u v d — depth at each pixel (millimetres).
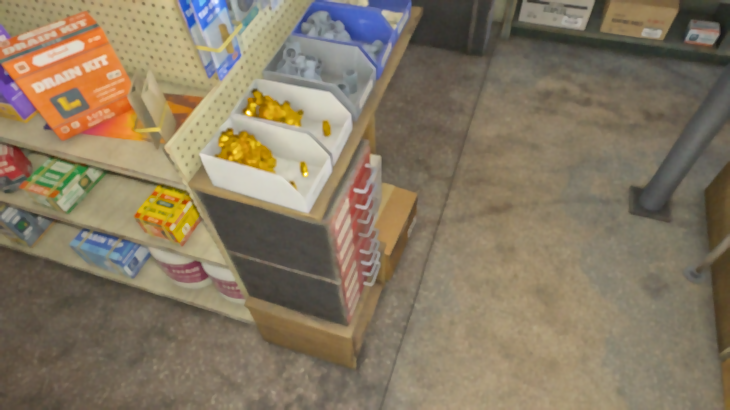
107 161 1144
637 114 2370
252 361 1701
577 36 2673
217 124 1138
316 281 1269
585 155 2224
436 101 2484
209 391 1646
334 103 1116
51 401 1650
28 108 1227
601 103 2427
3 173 1521
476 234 1986
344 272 1231
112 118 1228
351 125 1156
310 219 1028
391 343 1721
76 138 1194
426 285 1854
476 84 2552
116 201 1537
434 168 2210
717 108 1593
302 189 1054
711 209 1970
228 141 1025
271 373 1673
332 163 1089
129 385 1670
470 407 1584
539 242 1952
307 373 1669
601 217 2015
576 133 2310
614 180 2130
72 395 1659
